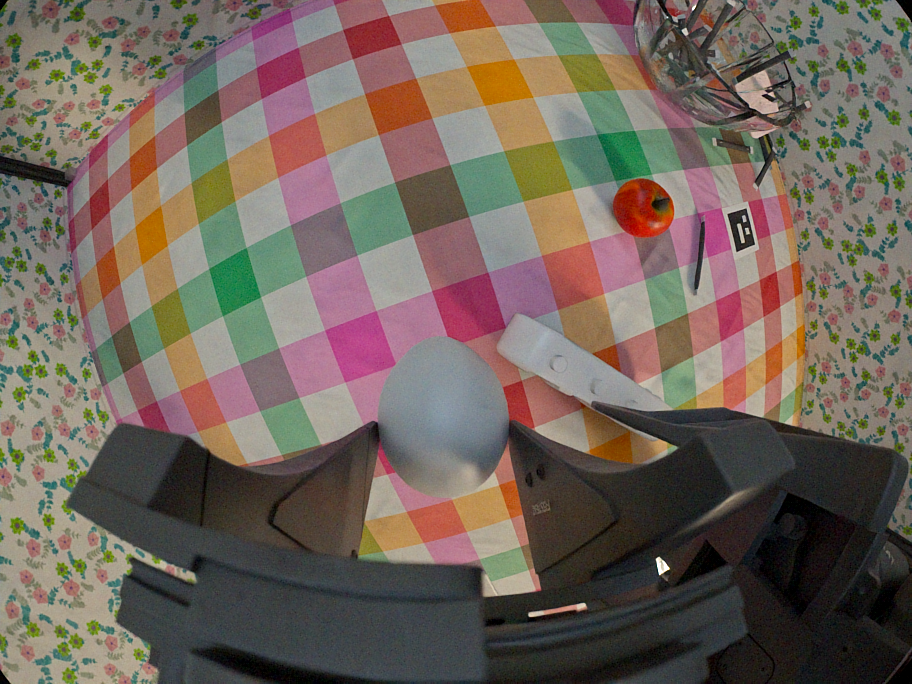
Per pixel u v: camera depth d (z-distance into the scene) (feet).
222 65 0.819
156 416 1.052
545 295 1.055
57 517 0.512
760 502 0.241
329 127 0.920
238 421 1.074
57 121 0.476
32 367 0.598
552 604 0.174
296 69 0.862
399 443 0.390
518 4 0.847
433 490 0.403
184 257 0.957
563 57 0.903
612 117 0.954
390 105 0.919
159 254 0.944
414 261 1.017
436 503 1.166
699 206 1.025
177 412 1.055
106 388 1.014
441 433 0.374
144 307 0.973
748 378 1.172
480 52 0.893
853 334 0.805
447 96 0.923
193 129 0.866
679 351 1.119
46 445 0.587
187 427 1.068
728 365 1.149
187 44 0.680
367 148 0.944
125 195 0.878
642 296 1.073
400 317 1.043
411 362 0.423
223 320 1.009
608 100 0.941
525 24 0.870
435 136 0.949
